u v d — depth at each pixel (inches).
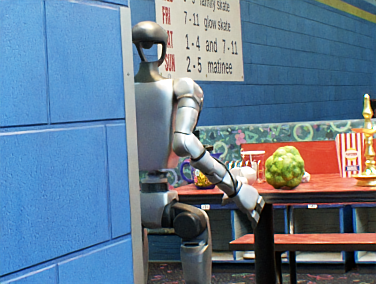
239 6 373.94
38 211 57.79
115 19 69.59
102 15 67.61
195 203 134.29
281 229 251.38
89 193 64.20
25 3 57.74
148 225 127.90
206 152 123.71
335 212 246.03
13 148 55.54
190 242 127.63
